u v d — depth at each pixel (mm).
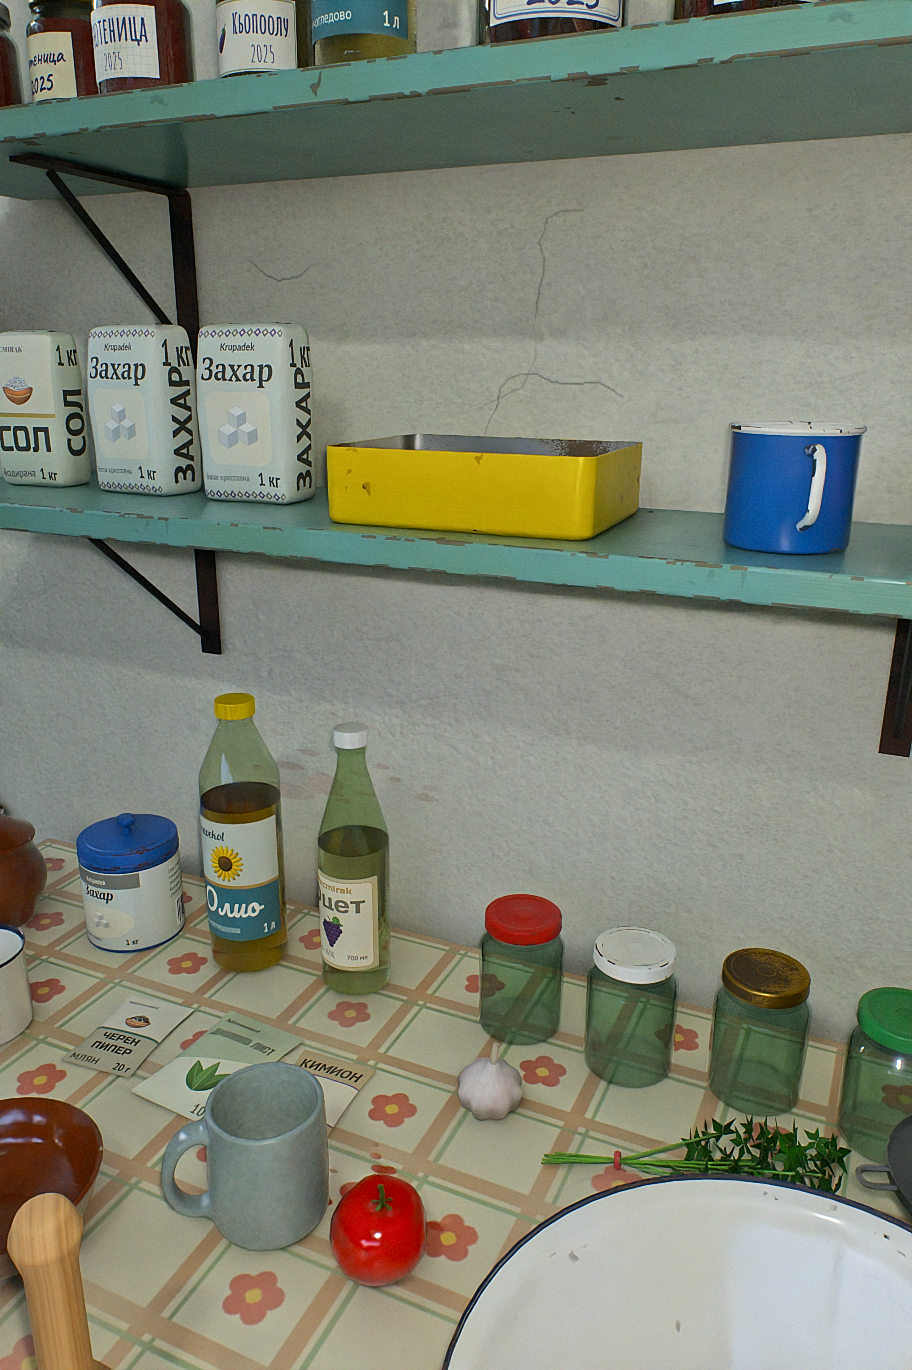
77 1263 502
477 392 908
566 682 951
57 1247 481
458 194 866
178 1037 903
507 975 998
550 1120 807
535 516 704
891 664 817
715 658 885
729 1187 620
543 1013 940
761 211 772
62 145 777
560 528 699
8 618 1243
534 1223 710
